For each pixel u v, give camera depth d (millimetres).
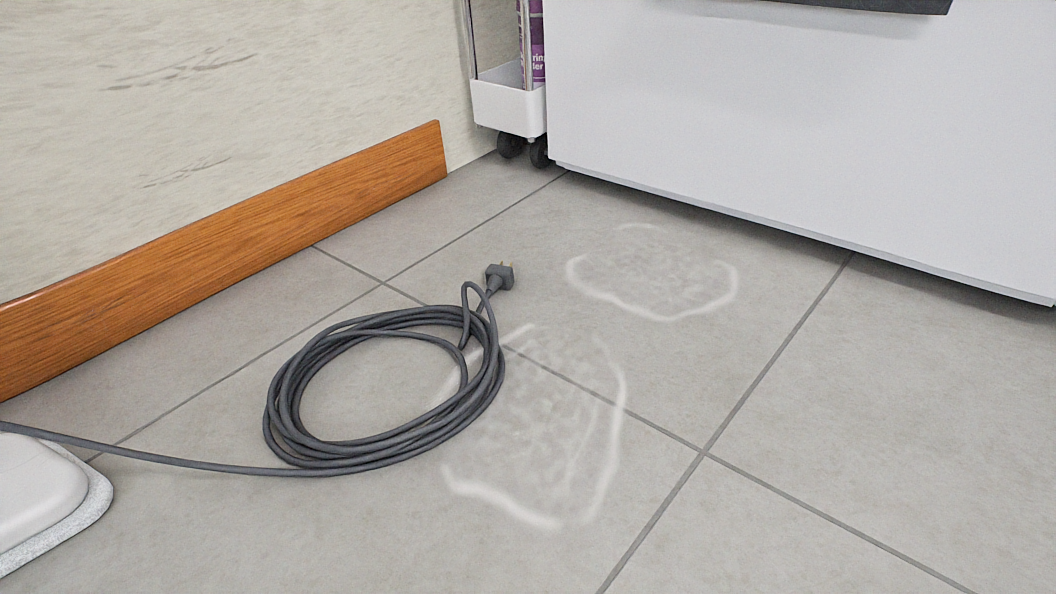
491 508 518
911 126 631
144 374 682
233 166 769
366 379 654
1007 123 580
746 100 730
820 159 708
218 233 772
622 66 815
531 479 538
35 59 589
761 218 818
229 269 801
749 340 667
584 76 862
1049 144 571
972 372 610
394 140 932
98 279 683
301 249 874
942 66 589
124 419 627
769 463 538
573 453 558
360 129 893
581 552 481
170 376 677
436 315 709
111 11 617
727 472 533
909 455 535
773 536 483
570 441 569
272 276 827
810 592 445
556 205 943
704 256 804
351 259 850
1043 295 631
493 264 767
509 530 500
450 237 884
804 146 713
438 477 546
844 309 700
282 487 548
